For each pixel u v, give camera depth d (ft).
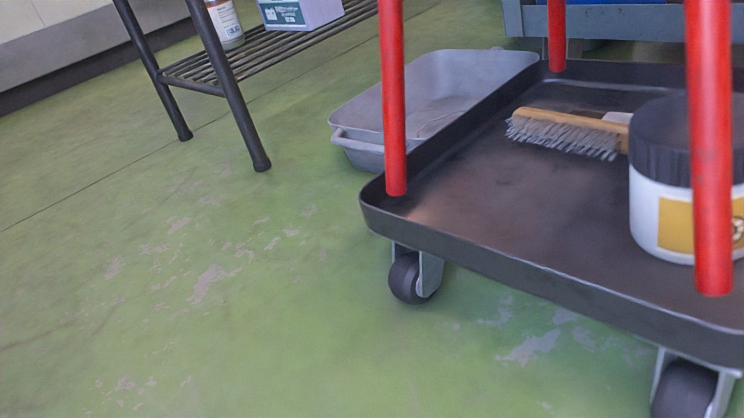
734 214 1.142
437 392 1.478
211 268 2.255
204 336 1.909
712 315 1.115
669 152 1.117
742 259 1.217
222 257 2.304
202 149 3.387
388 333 1.704
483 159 1.860
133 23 3.187
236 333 1.881
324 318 1.834
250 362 1.748
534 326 1.584
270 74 4.376
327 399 1.550
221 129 3.600
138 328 2.040
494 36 3.799
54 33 5.486
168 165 3.306
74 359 1.980
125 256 2.514
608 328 1.514
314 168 2.787
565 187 1.609
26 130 4.790
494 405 1.402
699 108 0.904
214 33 2.536
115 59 6.011
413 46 4.063
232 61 3.103
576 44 2.428
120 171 3.419
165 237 2.570
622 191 1.527
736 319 1.093
